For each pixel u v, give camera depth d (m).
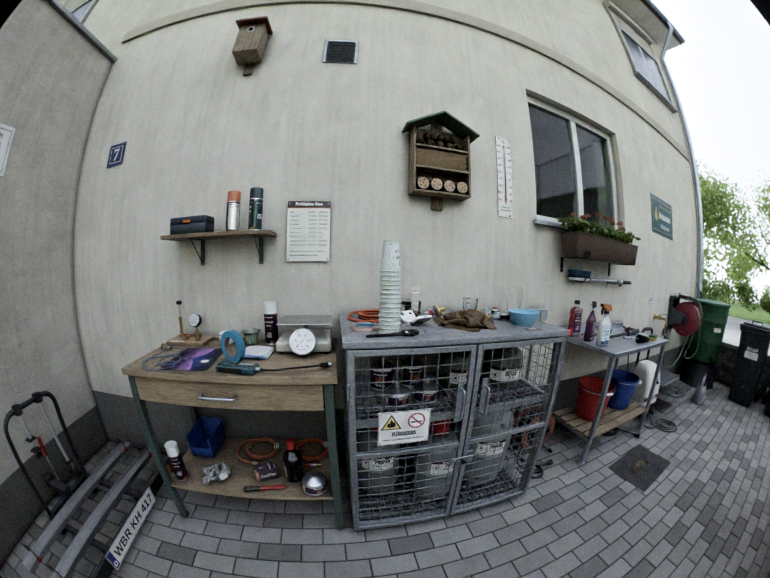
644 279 1.880
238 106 1.134
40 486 0.418
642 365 1.710
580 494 1.092
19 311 0.560
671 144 1.840
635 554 0.557
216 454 1.152
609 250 1.450
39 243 0.694
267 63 1.114
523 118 1.440
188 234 1.040
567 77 1.459
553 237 1.593
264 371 0.910
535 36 1.360
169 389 0.807
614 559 0.594
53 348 0.826
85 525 0.432
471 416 1.012
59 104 0.524
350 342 0.875
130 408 1.225
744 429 0.839
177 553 0.657
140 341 1.202
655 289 1.949
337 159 1.289
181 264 1.207
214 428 1.304
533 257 1.580
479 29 1.286
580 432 1.410
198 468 1.014
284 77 1.153
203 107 1.088
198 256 1.222
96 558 0.371
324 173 1.289
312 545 0.917
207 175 1.167
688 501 0.657
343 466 1.521
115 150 0.987
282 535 0.948
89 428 1.028
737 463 0.611
